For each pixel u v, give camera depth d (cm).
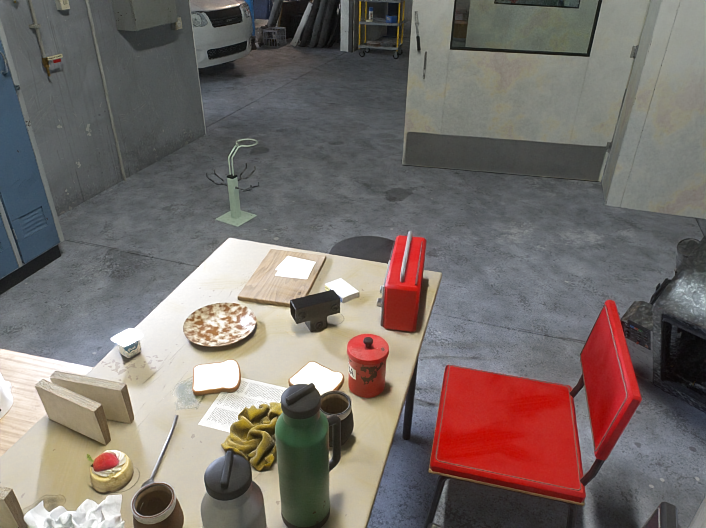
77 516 100.2
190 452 117.9
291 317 159.6
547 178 450.1
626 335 225.2
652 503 193.5
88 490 109.6
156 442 120.1
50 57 347.9
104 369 139.5
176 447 119.0
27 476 112.1
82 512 102.1
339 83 717.8
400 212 390.8
